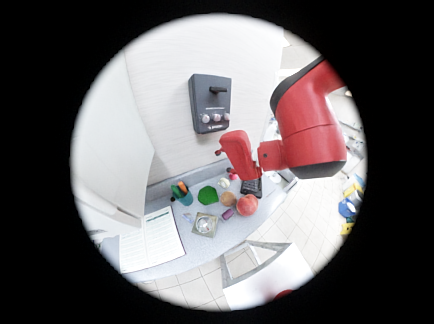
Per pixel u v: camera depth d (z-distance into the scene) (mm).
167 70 120
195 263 159
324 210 798
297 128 77
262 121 404
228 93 178
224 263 346
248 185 382
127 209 59
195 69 147
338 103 1106
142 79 104
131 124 108
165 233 217
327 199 931
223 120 225
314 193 1114
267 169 185
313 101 53
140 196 93
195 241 217
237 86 227
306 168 72
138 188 95
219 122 223
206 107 179
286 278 110
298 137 78
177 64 120
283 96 84
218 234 239
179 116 212
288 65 1077
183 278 409
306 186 1280
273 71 227
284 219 892
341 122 1261
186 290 309
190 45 97
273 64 203
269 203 322
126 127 92
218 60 149
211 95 165
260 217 279
